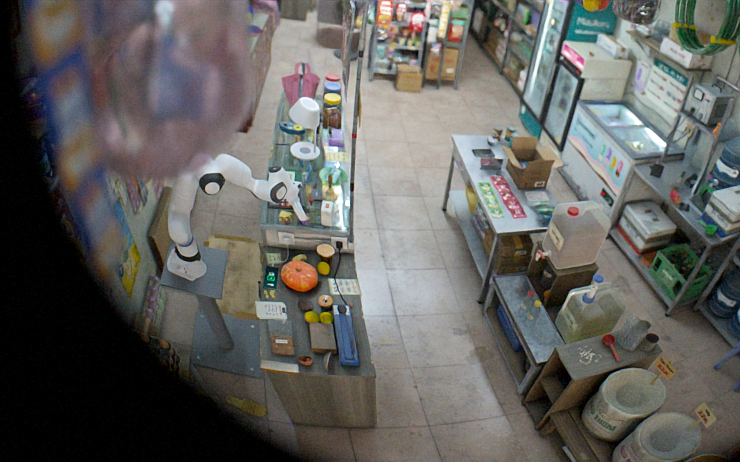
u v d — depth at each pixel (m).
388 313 2.408
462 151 3.332
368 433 1.431
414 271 2.871
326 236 1.970
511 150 3.186
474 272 3.004
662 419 1.278
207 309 1.503
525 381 1.913
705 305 2.747
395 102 5.393
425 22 6.274
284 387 1.214
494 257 2.588
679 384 2.041
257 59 4.146
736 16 1.468
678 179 3.328
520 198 2.898
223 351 1.576
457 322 2.477
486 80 6.675
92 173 0.237
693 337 2.494
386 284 2.668
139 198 1.809
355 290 1.793
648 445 1.136
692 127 3.716
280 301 1.551
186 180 1.374
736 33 1.494
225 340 1.592
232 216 2.755
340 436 1.347
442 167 4.315
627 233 3.465
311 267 1.752
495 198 2.821
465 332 2.402
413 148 4.522
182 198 1.363
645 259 3.204
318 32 6.920
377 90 5.575
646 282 3.123
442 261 3.049
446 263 3.037
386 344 2.141
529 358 1.931
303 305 1.566
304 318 1.511
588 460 1.281
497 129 3.568
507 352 2.217
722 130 3.041
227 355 1.563
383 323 2.309
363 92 5.426
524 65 6.240
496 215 2.657
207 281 1.447
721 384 1.992
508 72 6.862
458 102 5.793
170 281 1.319
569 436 1.448
